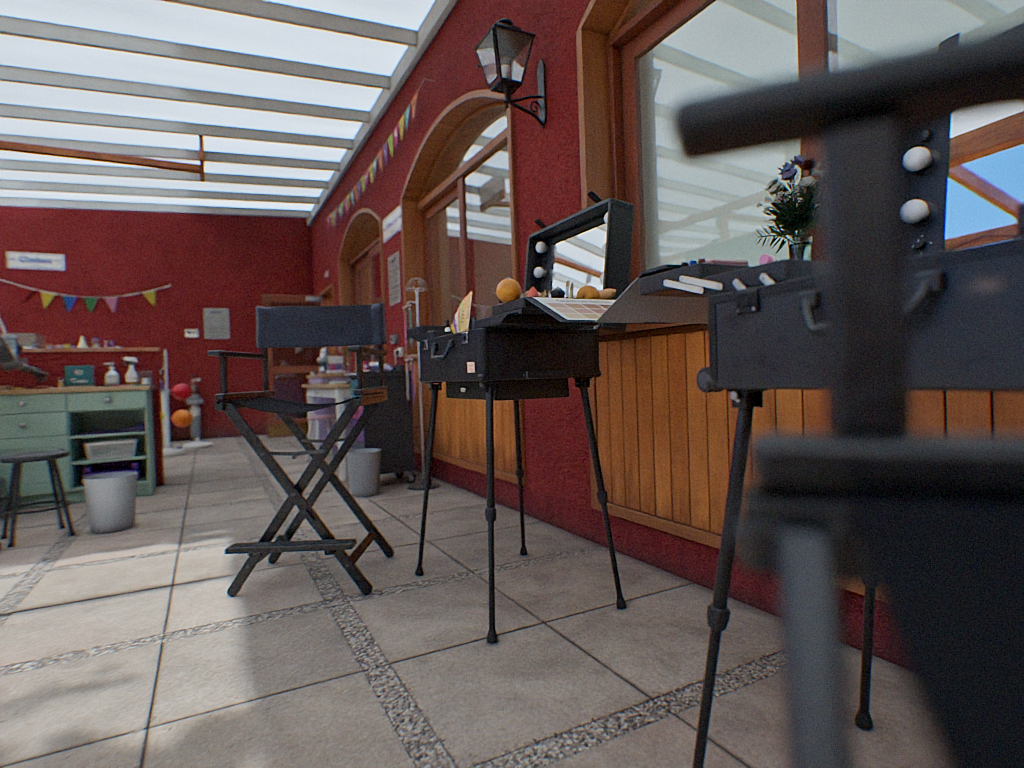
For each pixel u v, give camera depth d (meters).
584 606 1.938
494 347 1.761
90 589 2.266
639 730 1.260
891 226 0.239
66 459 3.943
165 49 4.227
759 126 0.251
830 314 0.251
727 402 1.938
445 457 4.234
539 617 1.863
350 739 1.264
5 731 1.337
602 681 1.465
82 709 1.418
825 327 0.257
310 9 4.005
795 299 0.835
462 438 3.967
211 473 5.144
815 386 0.811
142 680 1.549
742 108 0.248
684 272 1.082
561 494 2.897
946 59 0.219
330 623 1.873
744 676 1.464
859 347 0.245
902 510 0.233
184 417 6.495
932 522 0.223
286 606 2.028
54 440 3.913
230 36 4.248
